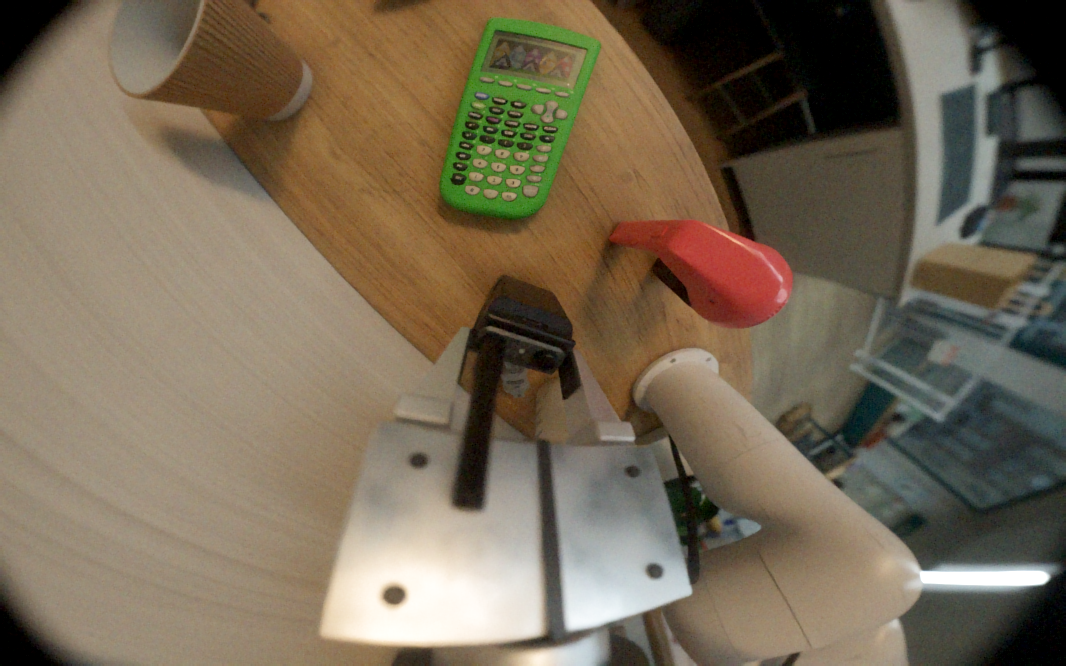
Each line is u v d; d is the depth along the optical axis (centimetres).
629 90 12.6
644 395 30.0
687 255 11.4
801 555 7.2
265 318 12.5
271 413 10.2
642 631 20.6
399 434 7.0
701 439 18.7
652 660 16.2
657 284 22.8
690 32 39.8
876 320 126.6
